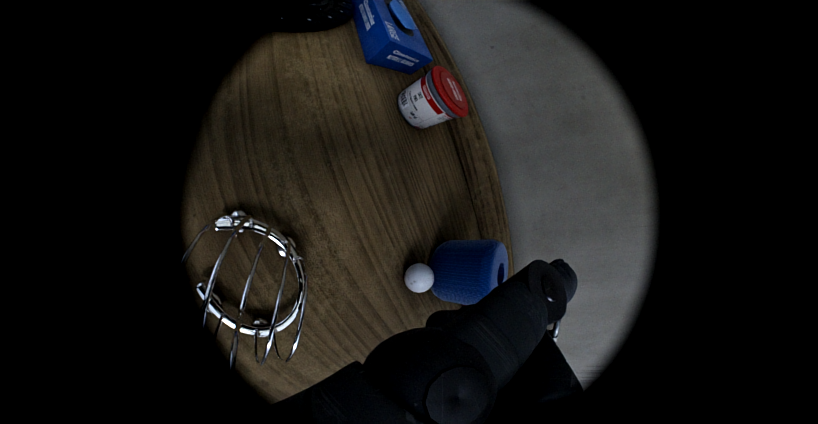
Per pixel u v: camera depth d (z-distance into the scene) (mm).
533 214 391
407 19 197
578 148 261
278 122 136
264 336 99
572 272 52
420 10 252
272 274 129
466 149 392
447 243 311
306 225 164
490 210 421
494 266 237
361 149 221
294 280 146
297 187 158
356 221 211
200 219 75
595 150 235
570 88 212
